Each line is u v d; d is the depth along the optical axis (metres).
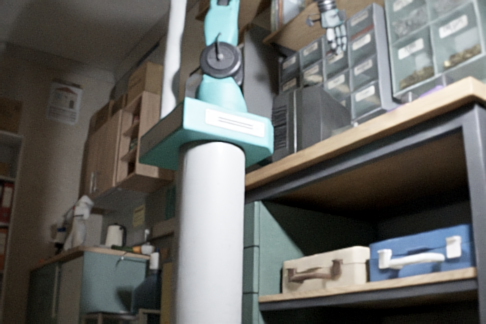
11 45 4.676
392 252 1.327
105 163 4.086
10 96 4.633
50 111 4.814
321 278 1.479
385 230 2.050
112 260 3.316
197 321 1.205
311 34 2.493
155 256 3.257
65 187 4.732
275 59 2.658
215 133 1.310
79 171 4.842
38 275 4.079
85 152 4.919
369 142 1.376
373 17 2.074
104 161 4.116
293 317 1.708
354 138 1.375
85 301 3.155
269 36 2.538
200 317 1.207
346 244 1.915
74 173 4.811
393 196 1.851
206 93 1.412
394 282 1.222
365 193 1.821
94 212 4.830
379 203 1.942
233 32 1.494
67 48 4.771
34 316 3.985
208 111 1.313
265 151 1.411
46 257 4.484
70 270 3.413
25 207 4.485
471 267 1.134
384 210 1.991
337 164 1.463
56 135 4.798
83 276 3.187
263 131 1.385
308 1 2.392
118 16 4.300
